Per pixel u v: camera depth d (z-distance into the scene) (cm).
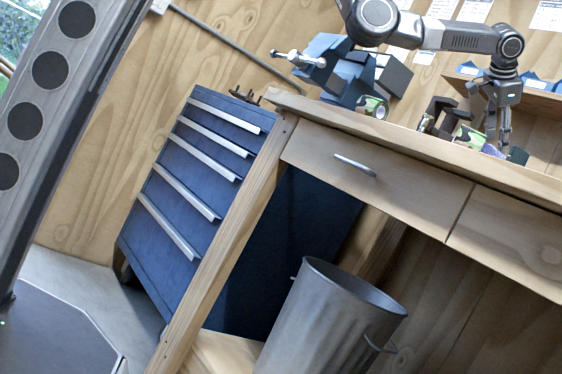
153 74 192.1
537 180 66.6
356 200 169.4
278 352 119.8
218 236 130.1
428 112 104.1
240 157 154.2
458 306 137.2
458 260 143.0
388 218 163.3
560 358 110.1
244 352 136.5
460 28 99.3
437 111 104.6
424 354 139.1
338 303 112.9
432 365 135.8
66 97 73.0
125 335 157.4
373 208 175.8
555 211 68.1
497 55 106.1
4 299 85.8
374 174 97.2
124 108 190.2
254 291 158.5
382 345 118.9
